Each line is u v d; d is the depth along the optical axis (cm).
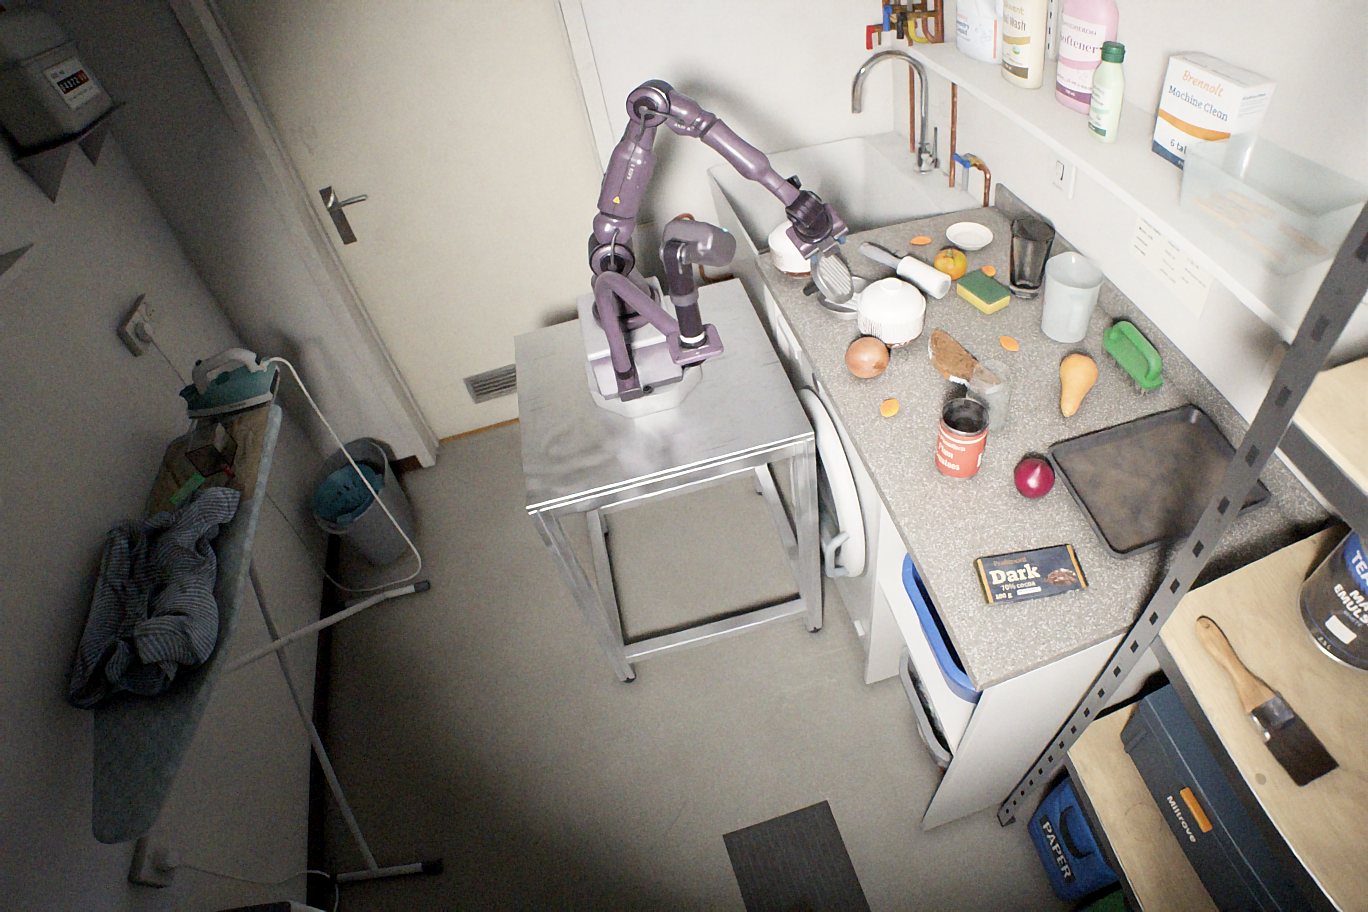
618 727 184.7
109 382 140.3
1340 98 69.7
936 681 127.4
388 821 172.9
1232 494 60.3
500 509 242.5
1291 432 51.1
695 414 145.7
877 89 197.6
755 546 217.2
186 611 108.5
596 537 210.8
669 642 184.4
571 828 167.3
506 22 172.3
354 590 227.1
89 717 110.6
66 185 135.5
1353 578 64.5
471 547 233.3
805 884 149.7
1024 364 125.5
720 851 158.8
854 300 144.0
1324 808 59.9
